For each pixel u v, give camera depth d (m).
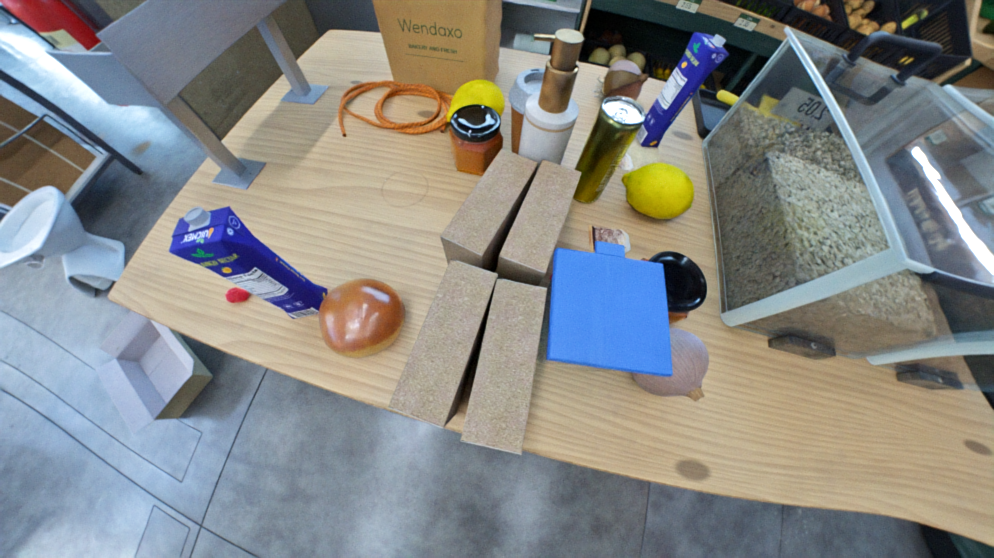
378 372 0.299
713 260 0.360
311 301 0.297
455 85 0.466
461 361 0.203
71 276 1.067
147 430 0.968
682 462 0.267
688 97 0.348
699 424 0.281
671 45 1.734
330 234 0.366
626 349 0.201
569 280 0.222
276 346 0.308
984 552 0.709
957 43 0.924
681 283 0.269
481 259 0.245
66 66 0.209
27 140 1.002
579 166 0.347
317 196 0.391
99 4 0.747
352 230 0.369
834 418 0.279
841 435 0.271
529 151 0.288
